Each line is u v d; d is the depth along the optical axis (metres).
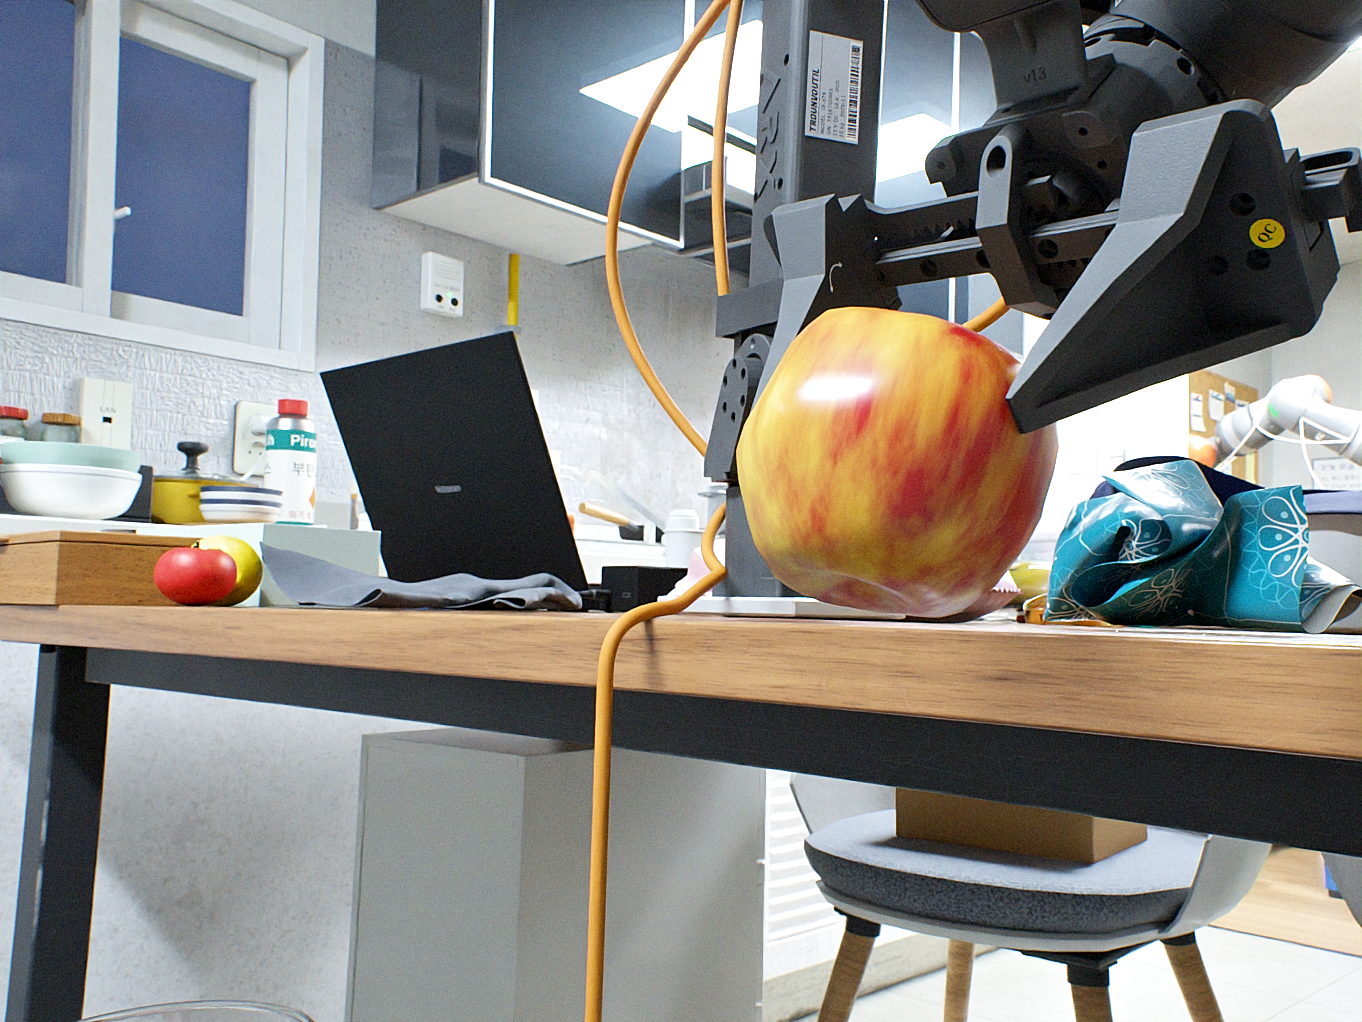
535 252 2.593
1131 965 2.792
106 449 1.441
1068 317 0.290
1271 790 0.451
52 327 1.935
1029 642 0.425
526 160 2.182
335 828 1.611
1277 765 0.451
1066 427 3.411
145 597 1.075
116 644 0.948
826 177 0.622
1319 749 0.361
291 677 0.941
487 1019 1.238
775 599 0.598
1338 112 4.072
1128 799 0.487
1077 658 0.412
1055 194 0.348
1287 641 0.370
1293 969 2.825
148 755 1.445
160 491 1.789
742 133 2.610
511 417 1.254
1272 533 0.550
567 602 1.048
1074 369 0.296
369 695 0.866
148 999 1.441
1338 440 3.648
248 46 2.249
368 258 2.334
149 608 0.915
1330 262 0.313
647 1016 1.343
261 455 2.108
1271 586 0.545
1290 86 0.377
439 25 2.228
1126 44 0.373
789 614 0.591
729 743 0.632
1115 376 0.300
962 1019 1.612
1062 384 0.294
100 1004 1.404
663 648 0.547
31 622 1.067
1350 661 0.357
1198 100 0.370
